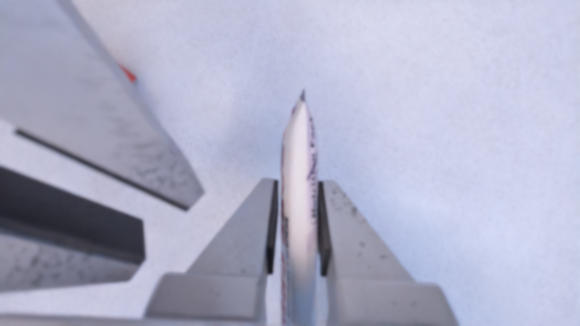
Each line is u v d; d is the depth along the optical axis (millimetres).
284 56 266
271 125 263
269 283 253
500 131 247
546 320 234
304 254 84
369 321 53
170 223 263
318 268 251
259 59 268
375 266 67
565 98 245
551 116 245
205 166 265
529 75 249
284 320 96
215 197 262
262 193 91
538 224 240
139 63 276
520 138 246
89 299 264
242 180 261
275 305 251
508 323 236
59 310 265
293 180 83
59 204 52
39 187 52
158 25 278
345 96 259
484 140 248
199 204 262
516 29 252
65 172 274
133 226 64
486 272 240
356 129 257
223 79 269
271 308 251
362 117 257
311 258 85
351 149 256
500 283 239
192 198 56
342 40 263
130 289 262
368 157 254
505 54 252
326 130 259
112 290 263
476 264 241
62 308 265
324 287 249
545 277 237
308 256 84
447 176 248
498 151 246
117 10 282
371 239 74
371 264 68
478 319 238
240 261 68
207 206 262
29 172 277
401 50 259
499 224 242
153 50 276
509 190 244
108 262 52
